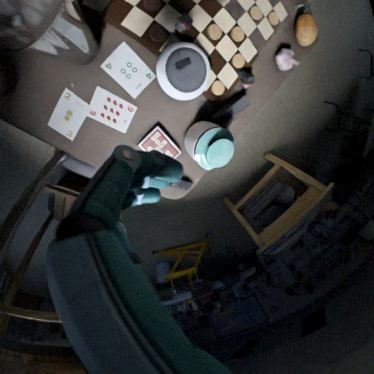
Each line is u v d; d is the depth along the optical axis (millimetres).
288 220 999
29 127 181
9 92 122
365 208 2335
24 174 742
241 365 1405
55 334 1776
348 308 1052
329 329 981
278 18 172
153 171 70
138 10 135
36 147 691
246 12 165
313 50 789
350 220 2593
